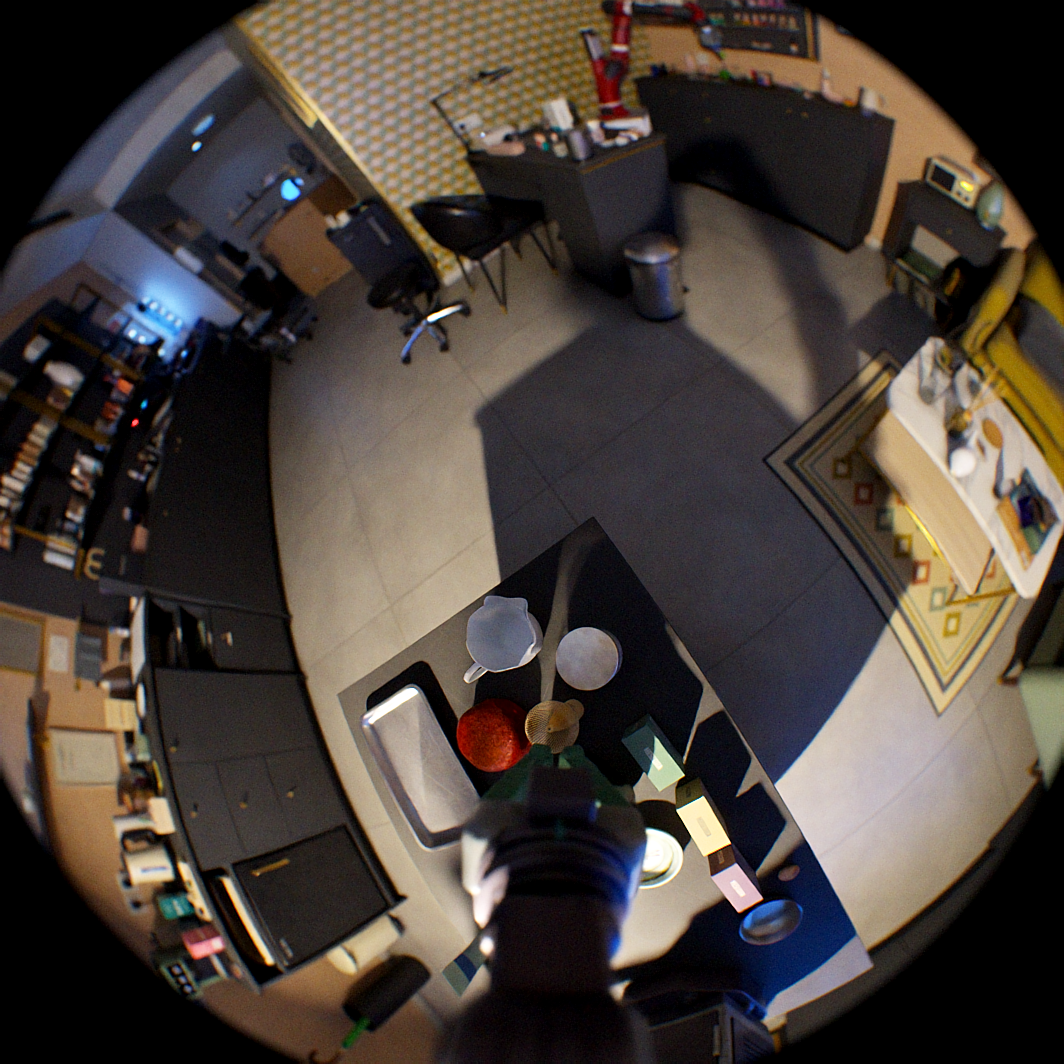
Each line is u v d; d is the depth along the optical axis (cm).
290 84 65.7
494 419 162.9
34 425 64.7
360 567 167.5
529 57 96.3
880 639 79.9
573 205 117.1
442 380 185.6
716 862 25.6
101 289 131.3
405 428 184.5
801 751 80.5
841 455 101.1
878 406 97.8
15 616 44.3
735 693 95.9
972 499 47.4
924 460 75.1
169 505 129.9
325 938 62.6
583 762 22.7
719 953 21.1
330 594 170.8
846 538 93.9
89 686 70.5
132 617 103.4
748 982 16.1
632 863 11.1
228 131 170.0
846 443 101.2
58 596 71.0
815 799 72.1
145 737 71.4
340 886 87.7
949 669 62.8
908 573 80.2
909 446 78.7
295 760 119.7
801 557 99.6
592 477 136.7
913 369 61.4
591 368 152.2
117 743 69.8
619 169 97.5
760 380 121.5
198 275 214.9
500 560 140.5
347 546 175.3
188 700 92.0
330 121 93.5
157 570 108.2
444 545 152.2
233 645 130.6
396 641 147.2
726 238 148.7
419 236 180.0
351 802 130.8
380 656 148.1
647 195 111.7
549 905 7.8
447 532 153.6
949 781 47.8
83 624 80.7
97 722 65.8
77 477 93.1
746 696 94.2
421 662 50.5
